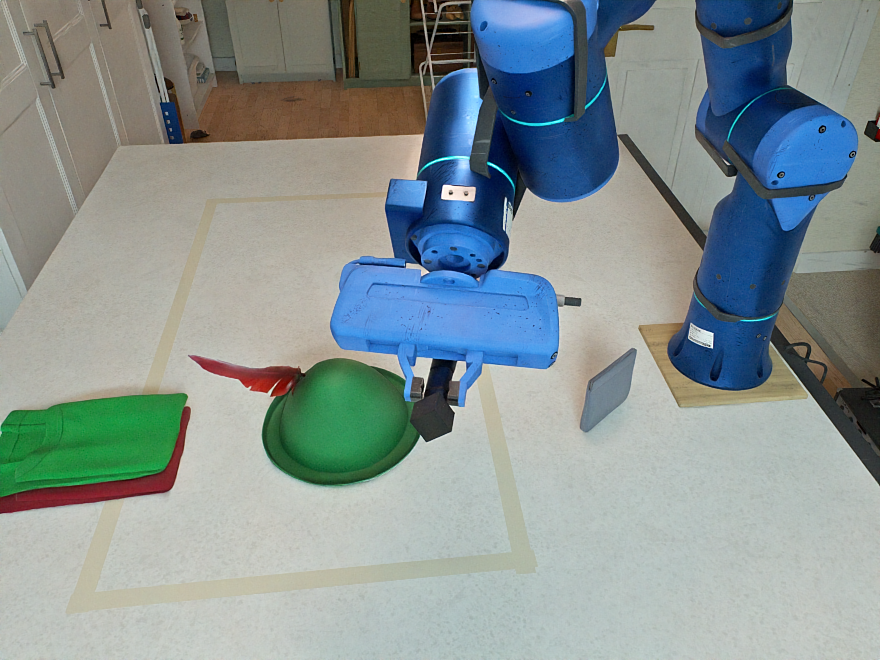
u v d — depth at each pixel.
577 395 1.130
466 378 0.620
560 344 1.231
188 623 0.829
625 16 0.611
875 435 1.995
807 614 0.836
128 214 1.603
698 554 0.899
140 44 2.852
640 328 1.252
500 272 0.643
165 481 0.976
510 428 1.073
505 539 0.917
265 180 1.737
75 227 1.557
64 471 0.983
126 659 0.797
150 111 2.949
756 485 0.986
